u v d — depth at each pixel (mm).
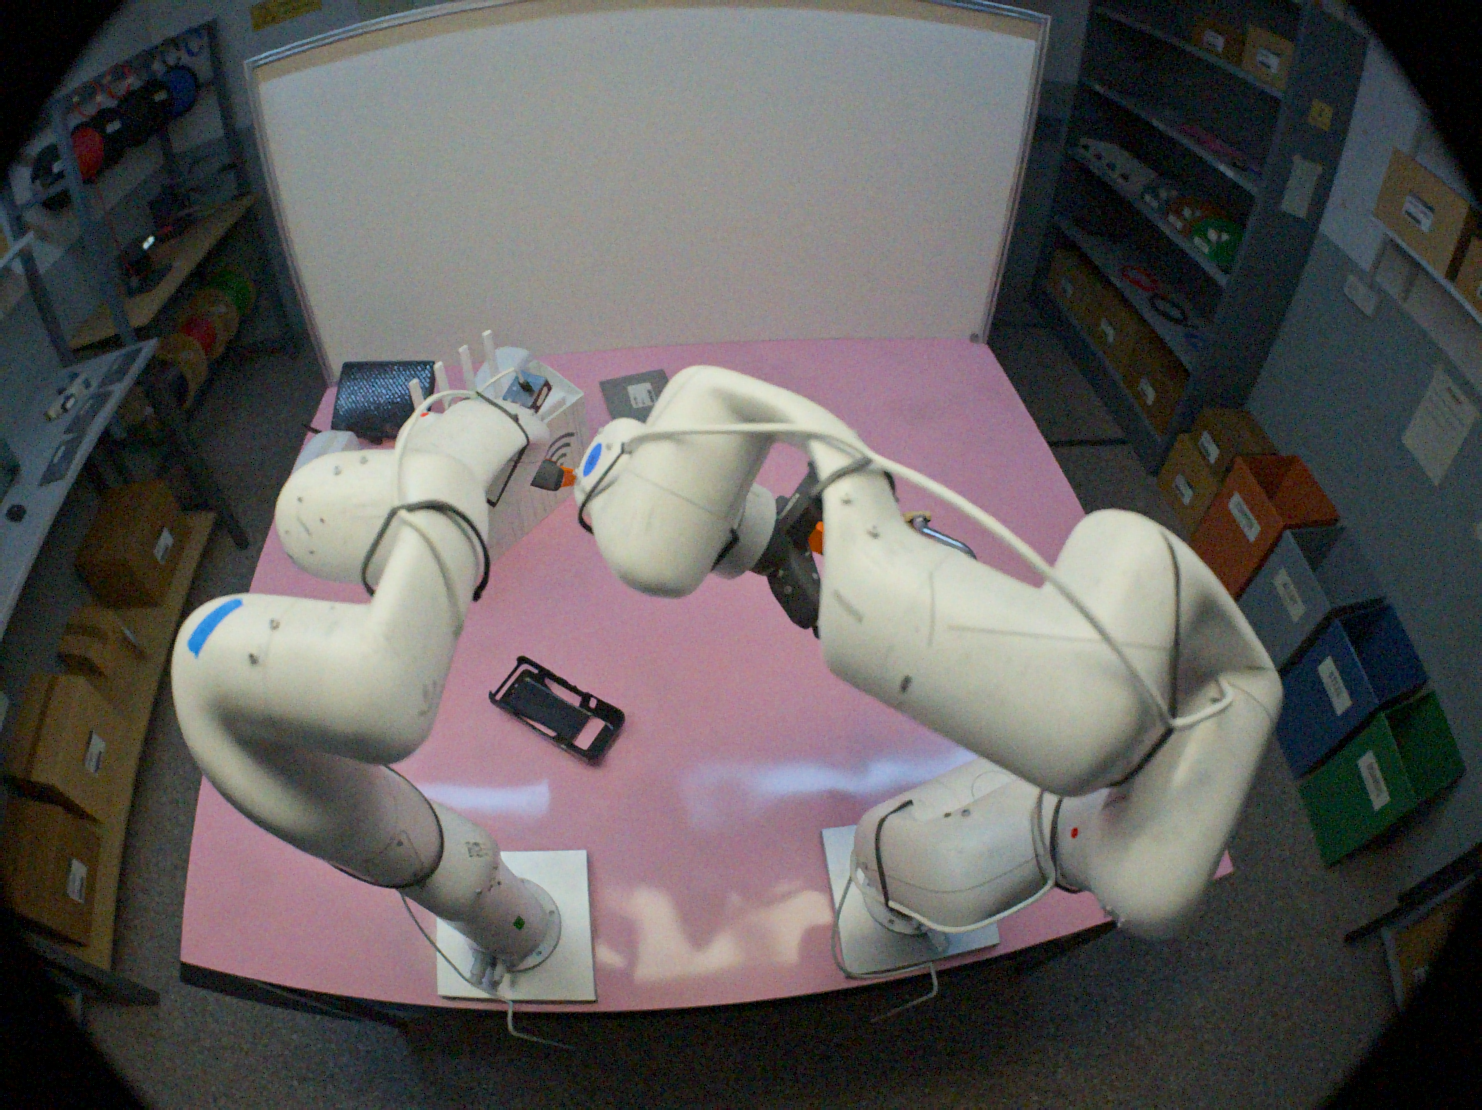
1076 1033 1327
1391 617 1607
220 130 2186
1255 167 1916
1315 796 1611
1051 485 1324
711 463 423
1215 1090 1136
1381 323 1551
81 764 1292
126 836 1492
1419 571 1500
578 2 991
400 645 343
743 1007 1239
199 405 2629
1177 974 1390
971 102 1199
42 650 1548
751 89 1162
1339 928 1367
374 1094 1180
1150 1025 1308
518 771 937
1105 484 2564
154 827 1536
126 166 1837
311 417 2738
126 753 1492
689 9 1030
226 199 2441
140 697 1618
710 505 429
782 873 857
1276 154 1546
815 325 1580
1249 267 1876
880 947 776
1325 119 1416
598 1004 735
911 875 505
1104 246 2811
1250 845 1607
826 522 365
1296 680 1755
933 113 1217
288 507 401
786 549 566
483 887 554
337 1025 1284
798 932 806
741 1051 1351
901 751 972
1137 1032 1302
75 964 909
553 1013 1209
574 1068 1302
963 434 1410
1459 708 1283
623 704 1012
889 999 1432
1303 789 1674
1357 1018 1145
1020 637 309
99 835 1308
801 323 1572
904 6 1044
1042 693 295
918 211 1384
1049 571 292
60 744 1225
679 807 914
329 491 397
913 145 1270
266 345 2938
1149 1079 1205
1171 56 2211
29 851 1045
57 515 1686
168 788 1628
